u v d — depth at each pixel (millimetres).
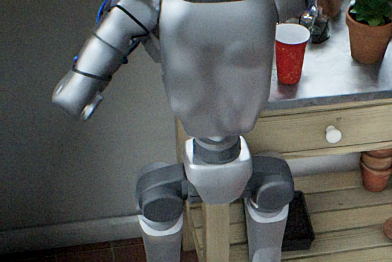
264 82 1748
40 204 2663
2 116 2448
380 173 2628
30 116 2469
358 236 2551
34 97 2436
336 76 2070
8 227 2686
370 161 2607
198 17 1620
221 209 2167
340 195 2676
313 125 2084
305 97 2001
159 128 2599
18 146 2519
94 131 2550
